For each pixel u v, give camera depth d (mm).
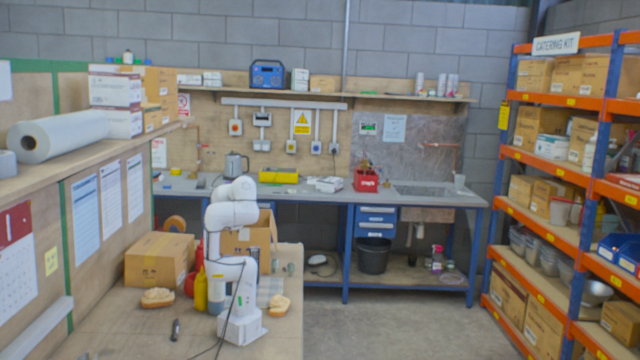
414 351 3421
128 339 1716
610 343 2551
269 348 1703
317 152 4438
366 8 4270
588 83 2785
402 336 3611
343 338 3544
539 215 3390
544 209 3326
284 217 4640
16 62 1344
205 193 3797
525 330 3408
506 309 3716
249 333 1727
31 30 4224
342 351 3378
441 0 4500
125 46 4275
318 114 4407
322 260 4329
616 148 2834
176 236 2332
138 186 2420
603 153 2576
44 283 1547
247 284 1721
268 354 1667
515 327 3552
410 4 4275
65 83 1632
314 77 4168
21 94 1378
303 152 4494
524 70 3572
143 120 1822
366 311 3966
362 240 4361
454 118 4470
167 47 4288
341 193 3960
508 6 4560
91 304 1915
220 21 4256
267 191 3907
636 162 2779
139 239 2471
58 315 1567
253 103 4339
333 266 4323
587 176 2676
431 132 4491
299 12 4260
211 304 1891
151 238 2284
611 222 2814
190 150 4459
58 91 1583
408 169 4556
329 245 4712
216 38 4284
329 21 4284
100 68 1899
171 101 2244
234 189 1695
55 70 1558
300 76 4203
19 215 1391
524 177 3762
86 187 1824
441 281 4117
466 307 4119
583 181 2710
